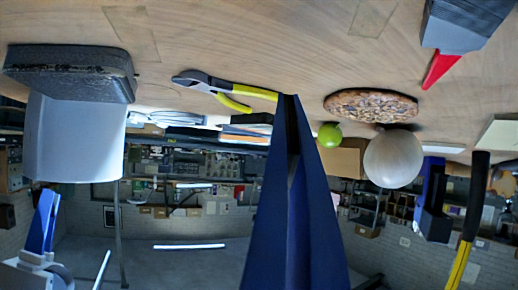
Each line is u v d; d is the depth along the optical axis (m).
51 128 0.154
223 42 0.093
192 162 4.118
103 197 3.559
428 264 1.969
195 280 2.787
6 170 1.213
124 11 0.061
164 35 0.085
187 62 0.120
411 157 0.185
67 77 0.085
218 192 4.460
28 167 0.148
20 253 0.123
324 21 0.065
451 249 1.705
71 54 0.080
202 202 4.357
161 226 4.022
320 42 0.081
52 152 0.156
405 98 0.114
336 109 0.166
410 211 2.427
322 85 0.138
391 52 0.072
